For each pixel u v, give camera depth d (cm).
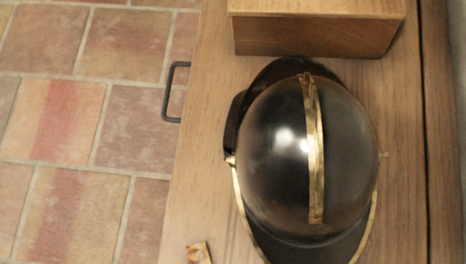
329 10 54.5
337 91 45.5
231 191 59.0
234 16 57.1
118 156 110.5
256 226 53.8
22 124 116.0
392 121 60.9
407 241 54.9
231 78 65.4
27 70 122.2
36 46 125.0
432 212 56.0
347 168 42.3
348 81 63.7
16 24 128.6
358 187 44.0
